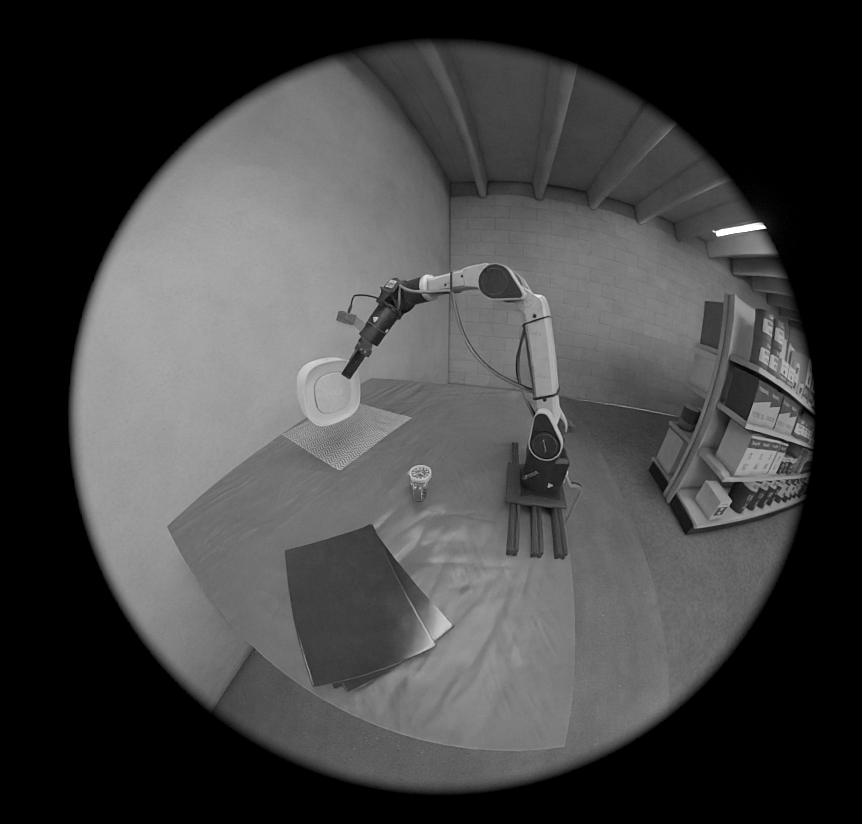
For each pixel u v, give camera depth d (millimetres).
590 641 569
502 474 529
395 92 533
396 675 160
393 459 582
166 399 326
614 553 983
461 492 478
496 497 462
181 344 349
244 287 519
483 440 667
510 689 137
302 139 375
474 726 94
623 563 903
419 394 1002
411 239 1663
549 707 100
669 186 767
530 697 121
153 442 284
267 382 719
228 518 336
